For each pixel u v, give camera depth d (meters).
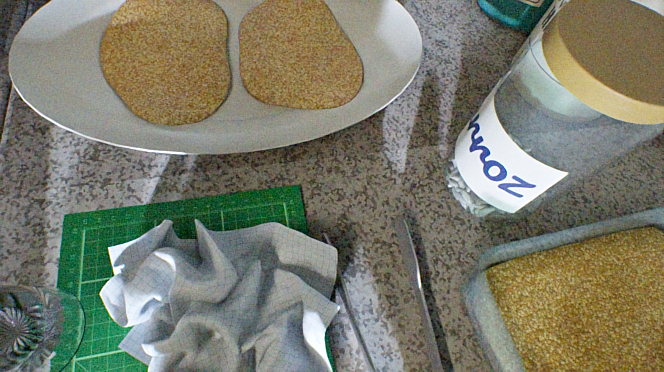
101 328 0.257
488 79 0.413
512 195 0.280
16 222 0.286
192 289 0.229
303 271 0.282
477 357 0.280
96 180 0.308
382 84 0.361
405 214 0.327
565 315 0.283
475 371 0.275
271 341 0.246
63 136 0.323
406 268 0.298
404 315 0.288
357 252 0.306
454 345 0.282
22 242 0.280
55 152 0.315
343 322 0.280
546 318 0.277
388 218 0.323
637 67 0.201
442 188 0.343
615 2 0.226
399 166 0.348
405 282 0.299
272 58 0.371
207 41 0.372
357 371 0.266
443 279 0.304
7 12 0.378
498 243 0.324
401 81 0.362
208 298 0.246
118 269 0.268
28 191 0.298
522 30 0.450
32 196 0.296
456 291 0.301
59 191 0.301
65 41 0.344
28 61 0.324
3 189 0.296
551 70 0.212
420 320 0.287
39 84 0.315
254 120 0.340
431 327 0.268
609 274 0.296
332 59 0.380
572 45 0.203
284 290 0.272
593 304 0.286
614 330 0.276
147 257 0.247
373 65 0.379
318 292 0.257
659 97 0.193
